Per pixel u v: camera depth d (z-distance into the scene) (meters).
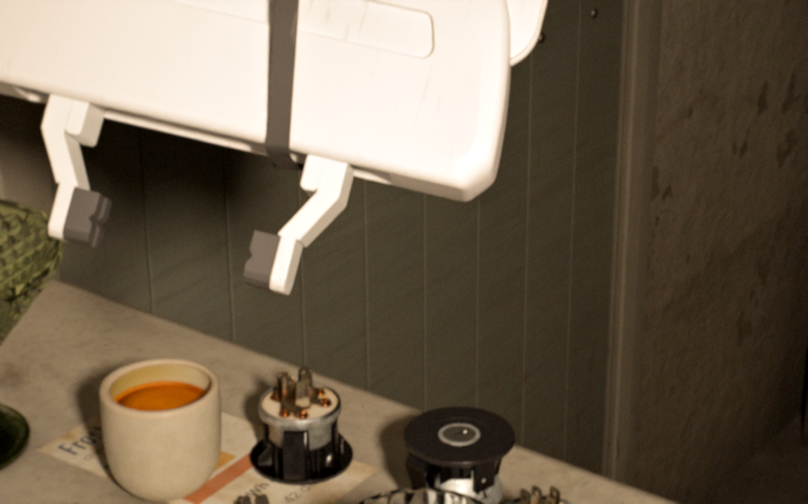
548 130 1.862
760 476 2.532
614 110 1.970
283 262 0.592
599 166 1.974
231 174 1.457
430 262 1.738
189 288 1.449
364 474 0.912
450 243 1.759
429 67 0.588
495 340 1.881
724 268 2.326
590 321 2.050
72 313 1.083
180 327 1.066
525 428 1.985
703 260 2.265
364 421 0.962
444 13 0.590
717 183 2.242
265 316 1.542
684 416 2.341
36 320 1.075
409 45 0.592
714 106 2.180
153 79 0.594
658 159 2.087
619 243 2.052
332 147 0.587
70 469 0.919
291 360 1.590
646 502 0.887
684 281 2.234
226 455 0.930
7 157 1.230
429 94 0.587
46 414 0.971
